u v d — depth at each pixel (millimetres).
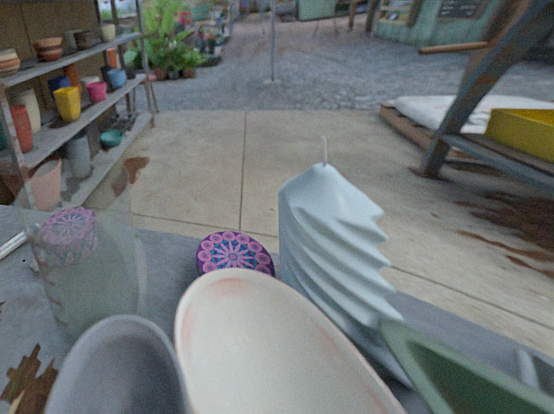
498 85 2898
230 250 333
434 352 248
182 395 197
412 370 236
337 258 245
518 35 1383
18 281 379
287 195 269
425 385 233
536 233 1522
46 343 308
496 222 1548
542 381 286
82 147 1910
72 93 1778
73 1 2572
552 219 1597
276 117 2772
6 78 1311
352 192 249
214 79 4384
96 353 231
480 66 1473
